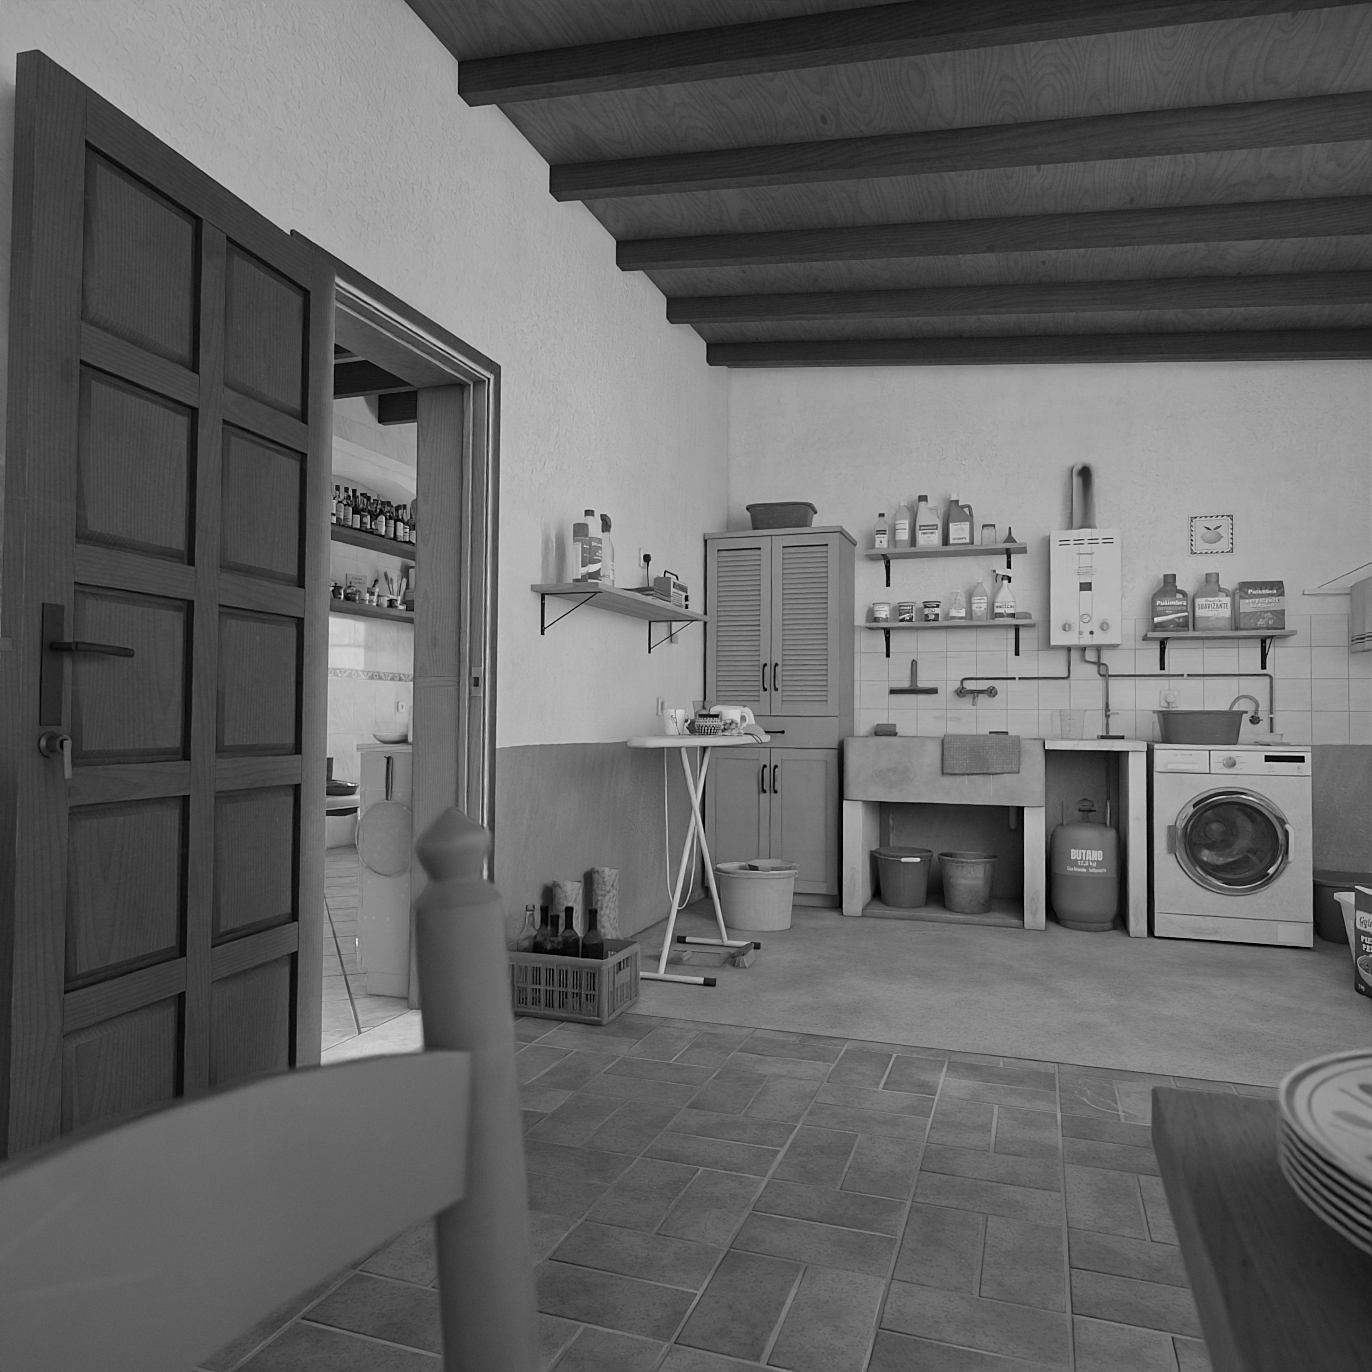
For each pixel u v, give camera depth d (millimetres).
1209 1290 364
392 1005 3246
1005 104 2972
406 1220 307
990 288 4235
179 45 2045
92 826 1708
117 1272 212
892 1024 3086
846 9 2631
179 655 1902
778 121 3177
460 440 3206
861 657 5372
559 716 3664
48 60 1619
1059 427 5071
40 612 1606
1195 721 4309
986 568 5170
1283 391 4742
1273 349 4406
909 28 2575
